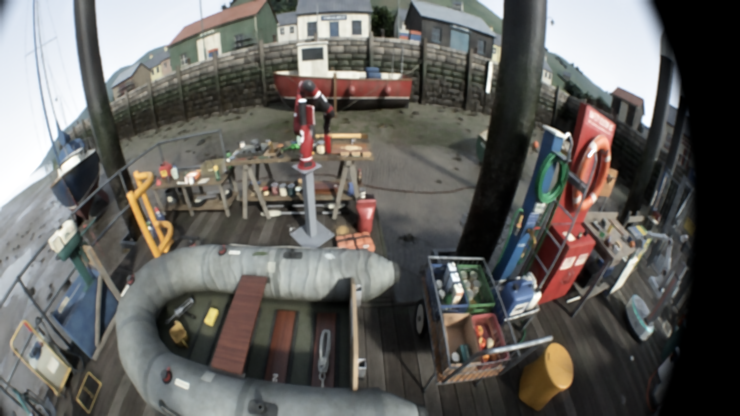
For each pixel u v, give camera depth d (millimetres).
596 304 1246
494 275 1677
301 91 2120
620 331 794
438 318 1366
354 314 1134
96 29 1386
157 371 847
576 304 1393
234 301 1316
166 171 3107
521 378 1103
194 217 3173
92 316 1312
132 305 1114
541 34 794
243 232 2848
